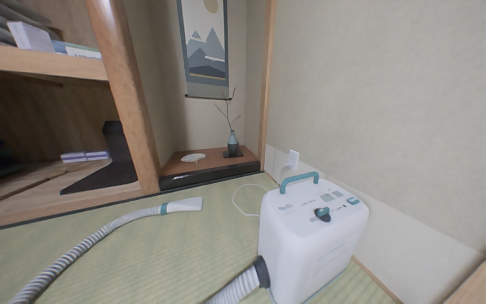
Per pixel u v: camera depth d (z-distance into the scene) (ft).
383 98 1.023
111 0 1.457
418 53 0.842
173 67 3.248
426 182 0.853
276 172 2.745
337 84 1.360
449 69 0.742
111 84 1.653
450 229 0.781
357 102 1.198
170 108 3.486
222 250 1.387
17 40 1.532
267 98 2.753
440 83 0.773
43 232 1.532
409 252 0.954
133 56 1.789
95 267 1.208
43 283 1.040
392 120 0.984
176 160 3.266
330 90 1.440
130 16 1.967
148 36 2.619
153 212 1.758
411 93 0.884
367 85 1.115
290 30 1.978
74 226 1.621
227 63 3.758
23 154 3.320
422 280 0.905
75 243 1.417
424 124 0.842
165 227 1.641
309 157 1.819
